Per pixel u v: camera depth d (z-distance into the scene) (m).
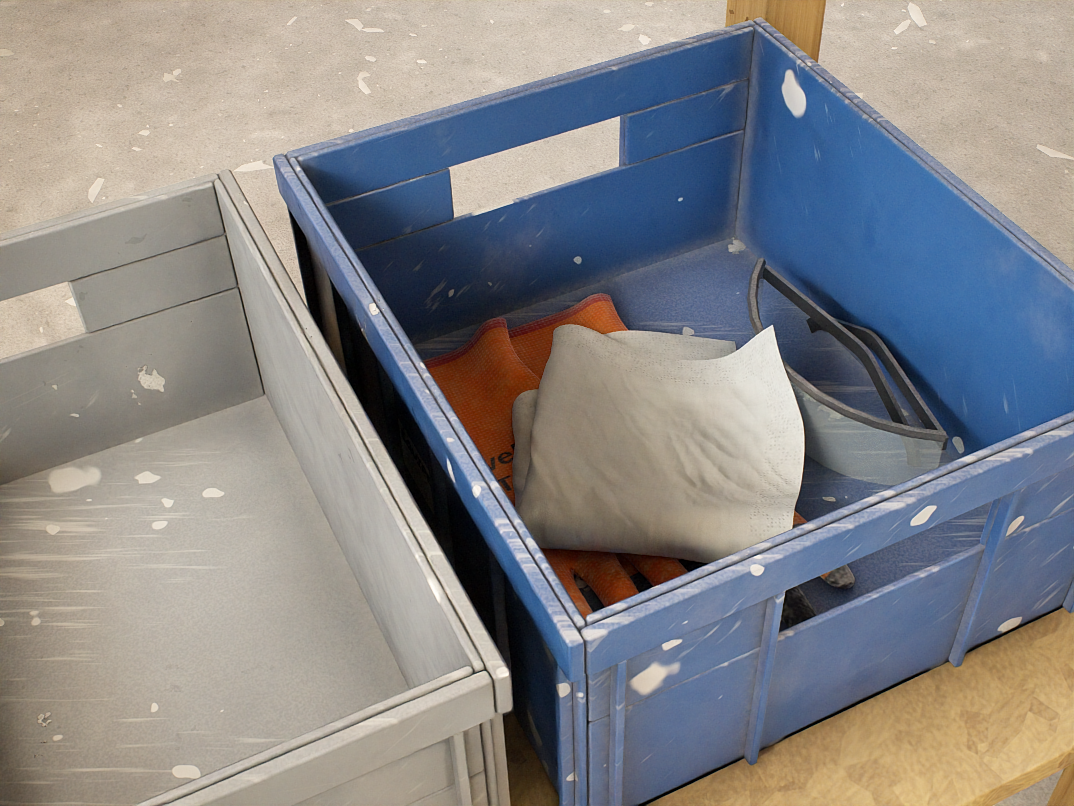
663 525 0.588
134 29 1.386
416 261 0.693
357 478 0.512
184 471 0.669
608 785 0.513
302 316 0.543
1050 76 1.275
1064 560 0.569
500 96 0.656
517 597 0.494
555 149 1.212
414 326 0.722
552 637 0.441
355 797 0.437
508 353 0.697
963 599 0.549
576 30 1.360
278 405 0.670
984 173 1.168
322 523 0.643
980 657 0.595
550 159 1.201
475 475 0.479
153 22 1.395
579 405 0.662
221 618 0.605
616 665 0.448
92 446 0.676
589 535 0.594
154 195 0.606
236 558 0.629
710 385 0.680
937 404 0.657
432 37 1.358
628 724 0.489
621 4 1.395
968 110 1.238
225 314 0.660
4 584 0.622
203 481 0.664
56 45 1.367
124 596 0.615
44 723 0.568
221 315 0.660
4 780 0.550
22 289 0.601
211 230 0.625
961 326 0.618
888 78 1.281
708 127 0.725
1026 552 0.547
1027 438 0.486
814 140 0.679
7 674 0.586
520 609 0.496
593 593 0.609
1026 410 0.595
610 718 0.477
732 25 0.697
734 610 0.457
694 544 0.585
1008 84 1.268
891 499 0.466
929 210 0.611
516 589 0.465
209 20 1.395
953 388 0.640
